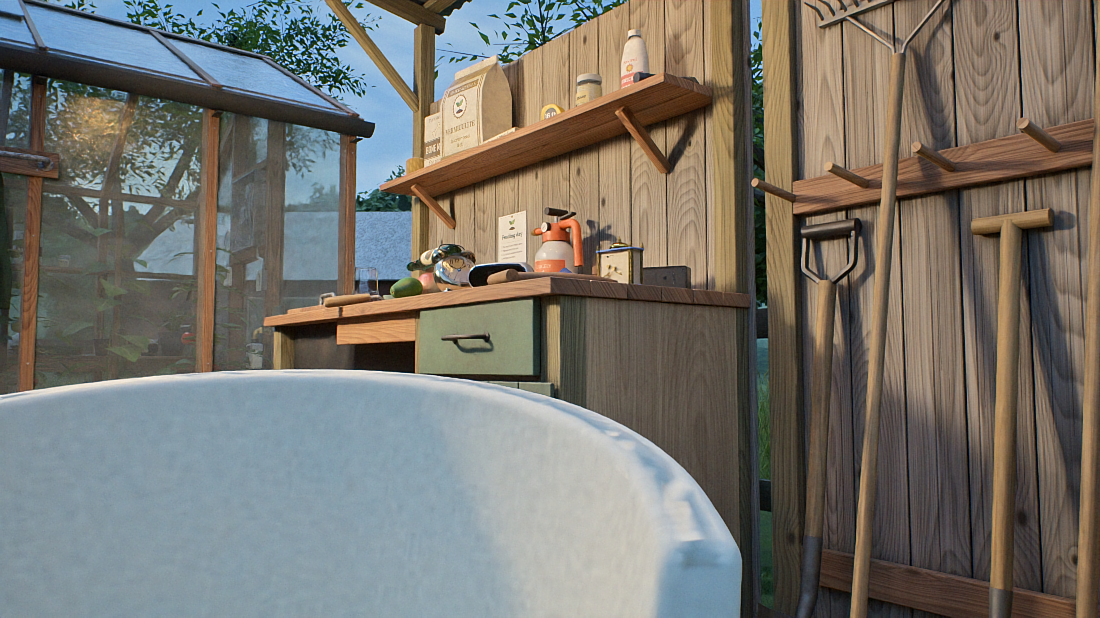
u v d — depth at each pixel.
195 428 0.858
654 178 1.986
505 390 0.834
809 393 1.625
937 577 1.382
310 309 2.408
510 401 0.801
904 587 1.428
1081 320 1.246
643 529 0.541
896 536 1.468
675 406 1.578
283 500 0.853
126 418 0.835
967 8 1.406
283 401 0.884
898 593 1.436
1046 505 1.274
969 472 1.378
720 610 0.478
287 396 0.886
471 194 2.665
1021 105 1.333
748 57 1.777
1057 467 1.264
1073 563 1.241
